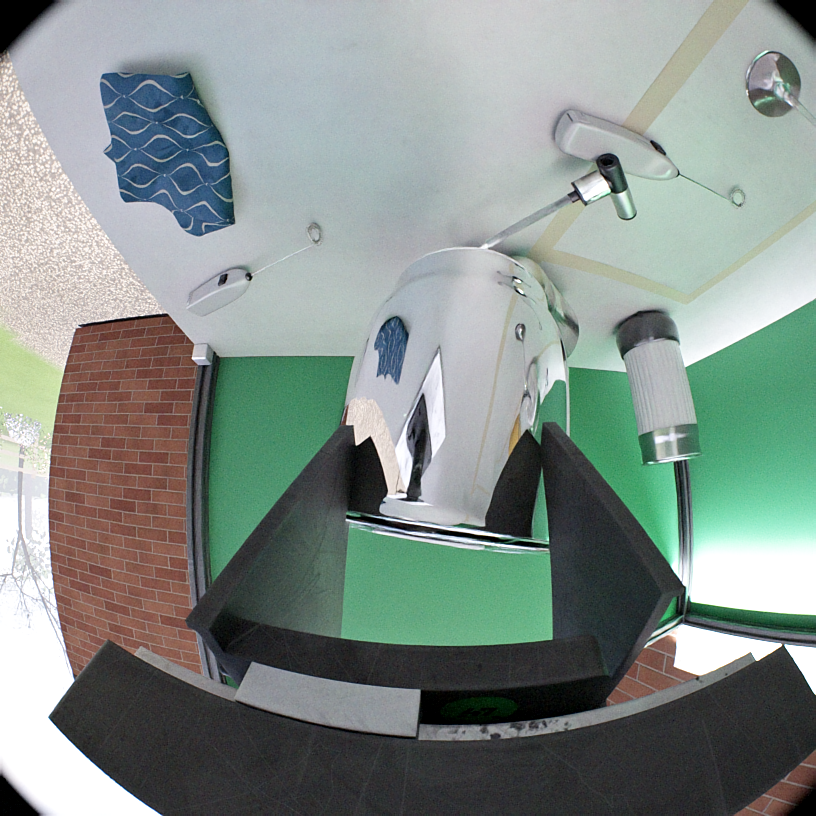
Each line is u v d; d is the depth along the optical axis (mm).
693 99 108
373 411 112
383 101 159
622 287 373
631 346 437
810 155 79
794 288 275
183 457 1618
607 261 325
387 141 194
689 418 372
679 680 569
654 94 119
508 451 99
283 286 365
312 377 557
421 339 115
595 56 106
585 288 384
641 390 424
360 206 259
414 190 245
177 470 1593
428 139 193
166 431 1629
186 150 159
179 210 202
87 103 79
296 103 151
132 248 243
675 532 617
